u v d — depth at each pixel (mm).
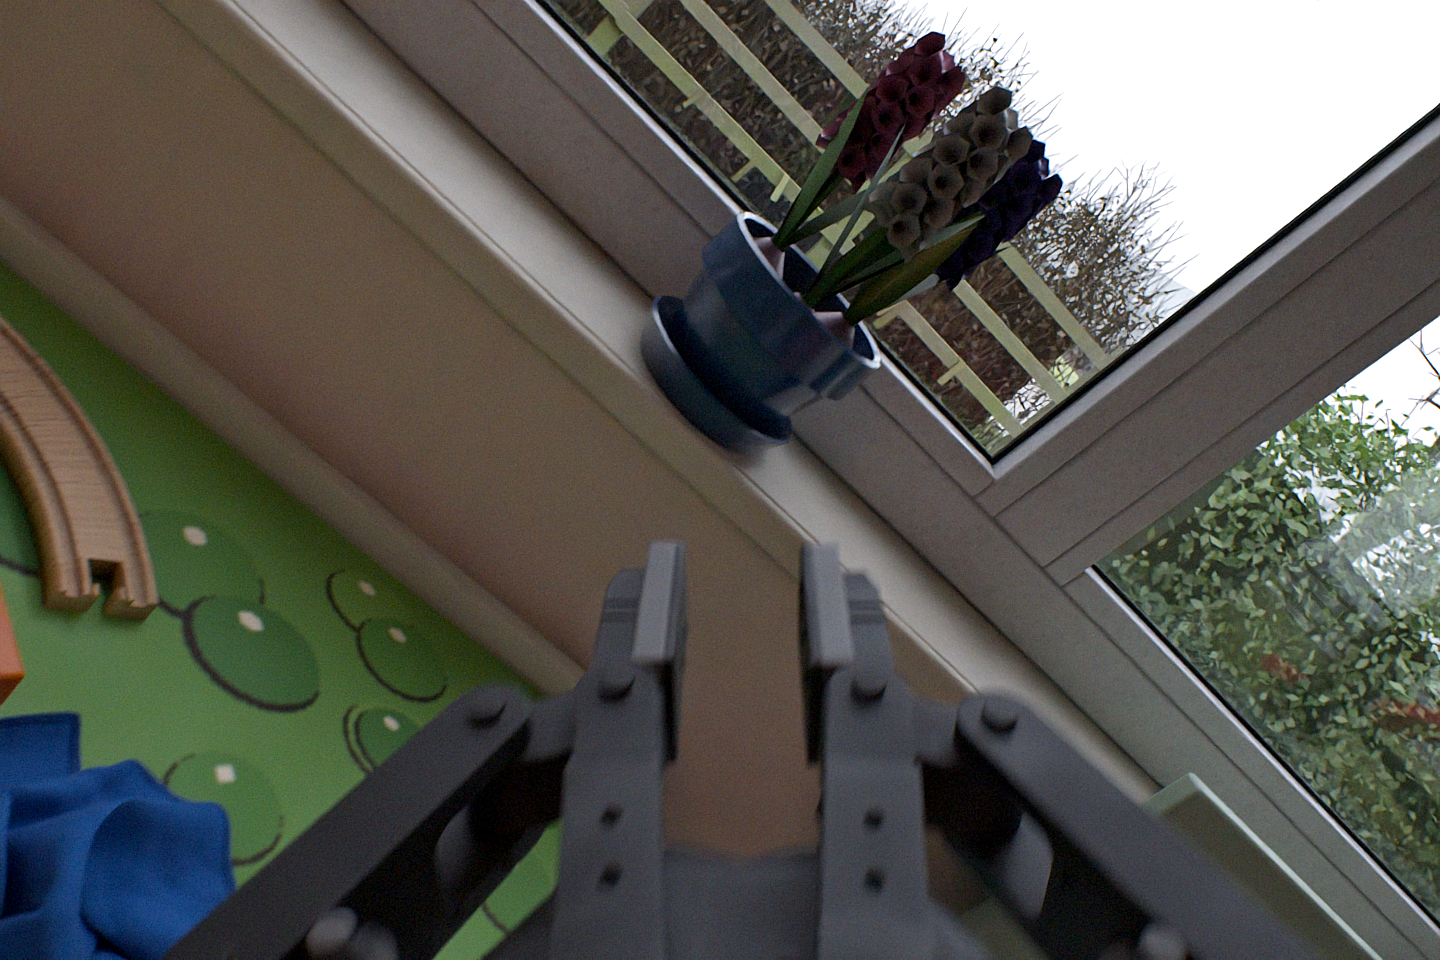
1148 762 779
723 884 120
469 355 546
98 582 419
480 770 137
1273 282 611
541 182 617
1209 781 783
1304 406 644
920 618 625
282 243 526
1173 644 760
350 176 497
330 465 546
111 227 529
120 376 504
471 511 589
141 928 329
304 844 124
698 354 545
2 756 344
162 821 348
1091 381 671
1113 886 119
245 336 551
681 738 653
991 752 137
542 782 147
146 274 539
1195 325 628
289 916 115
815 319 512
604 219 624
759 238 573
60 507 418
